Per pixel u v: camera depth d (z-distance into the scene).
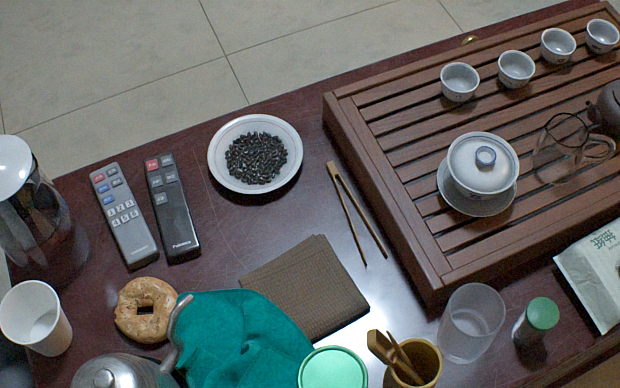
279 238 0.939
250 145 1.006
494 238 0.867
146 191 0.984
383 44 1.723
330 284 0.886
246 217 0.957
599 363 1.154
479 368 0.832
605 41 1.041
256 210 0.963
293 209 0.963
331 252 0.911
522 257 0.877
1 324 0.780
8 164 0.737
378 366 0.838
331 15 1.783
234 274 0.911
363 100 0.992
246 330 0.846
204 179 0.993
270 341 0.841
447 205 0.895
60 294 0.897
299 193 0.977
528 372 0.825
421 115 0.975
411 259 0.865
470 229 0.875
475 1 1.808
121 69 1.701
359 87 0.996
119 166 1.008
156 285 0.871
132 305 0.864
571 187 0.905
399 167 0.980
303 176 0.992
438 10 1.789
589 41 1.019
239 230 0.947
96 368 0.688
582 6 1.180
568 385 1.241
